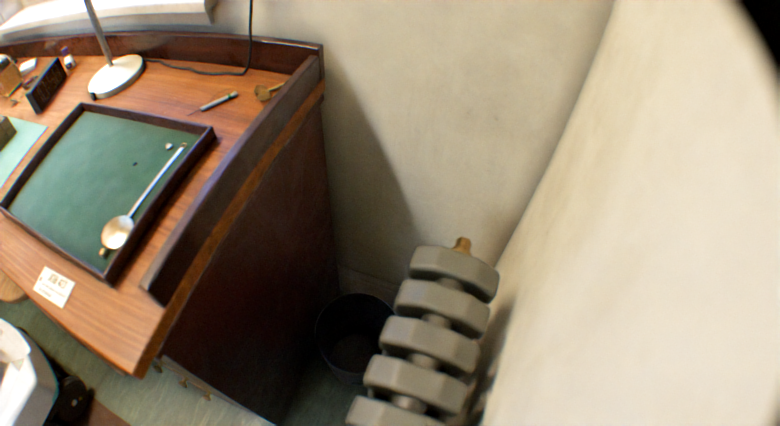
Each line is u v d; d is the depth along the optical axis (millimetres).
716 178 159
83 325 478
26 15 815
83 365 1365
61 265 525
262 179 645
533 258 626
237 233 645
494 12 516
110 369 1367
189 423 1286
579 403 266
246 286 742
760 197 114
